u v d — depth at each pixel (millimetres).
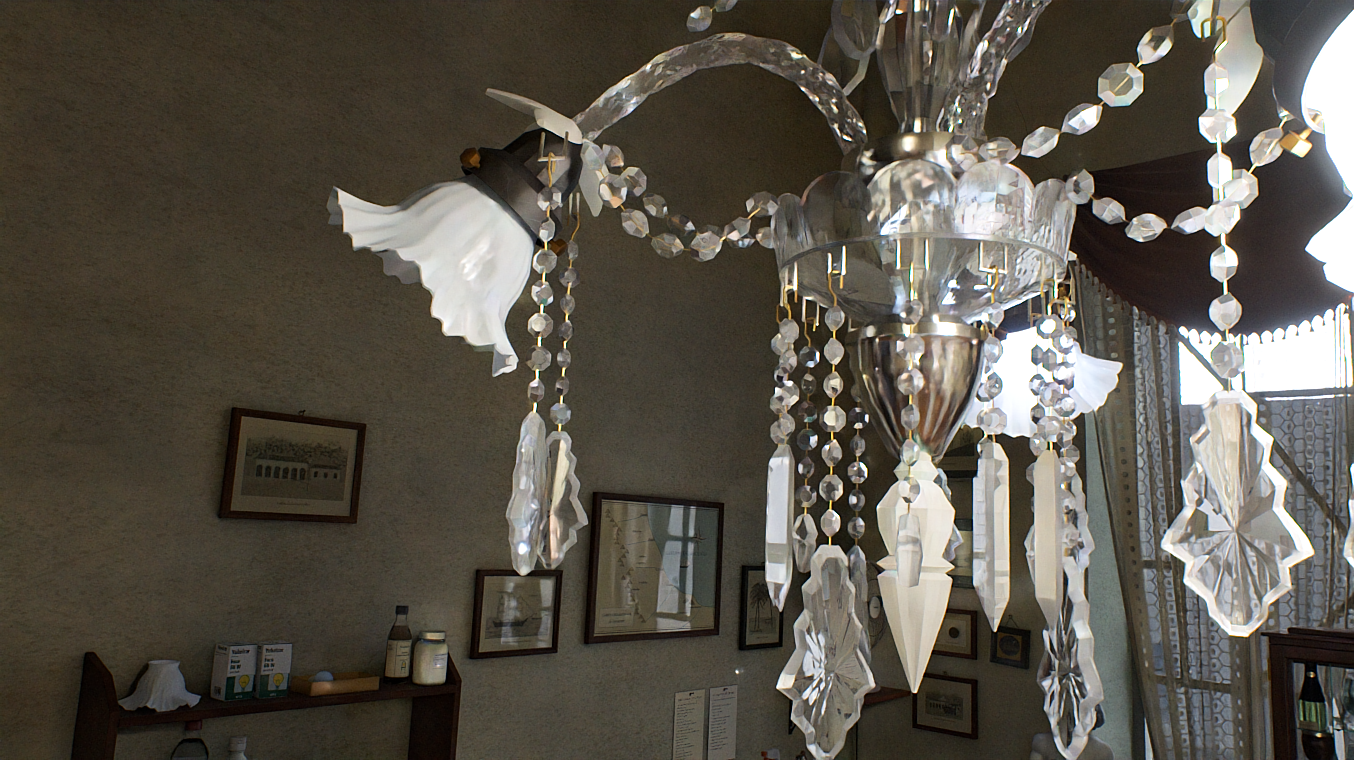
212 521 2148
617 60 3218
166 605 2065
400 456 2509
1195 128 3413
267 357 2267
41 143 1953
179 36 2170
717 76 3613
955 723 3673
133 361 2051
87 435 1977
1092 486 3498
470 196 545
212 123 2211
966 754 3639
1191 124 3424
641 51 3310
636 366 3181
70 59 2003
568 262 2991
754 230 3715
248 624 2190
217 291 2192
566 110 3031
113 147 2052
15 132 1921
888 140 539
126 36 2087
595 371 3043
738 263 3626
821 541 3900
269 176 2302
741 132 3698
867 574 3671
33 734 1872
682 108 3449
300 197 2356
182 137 2159
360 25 2512
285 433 2273
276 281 2296
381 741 2412
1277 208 2974
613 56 3205
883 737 3878
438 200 539
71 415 1958
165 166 2128
